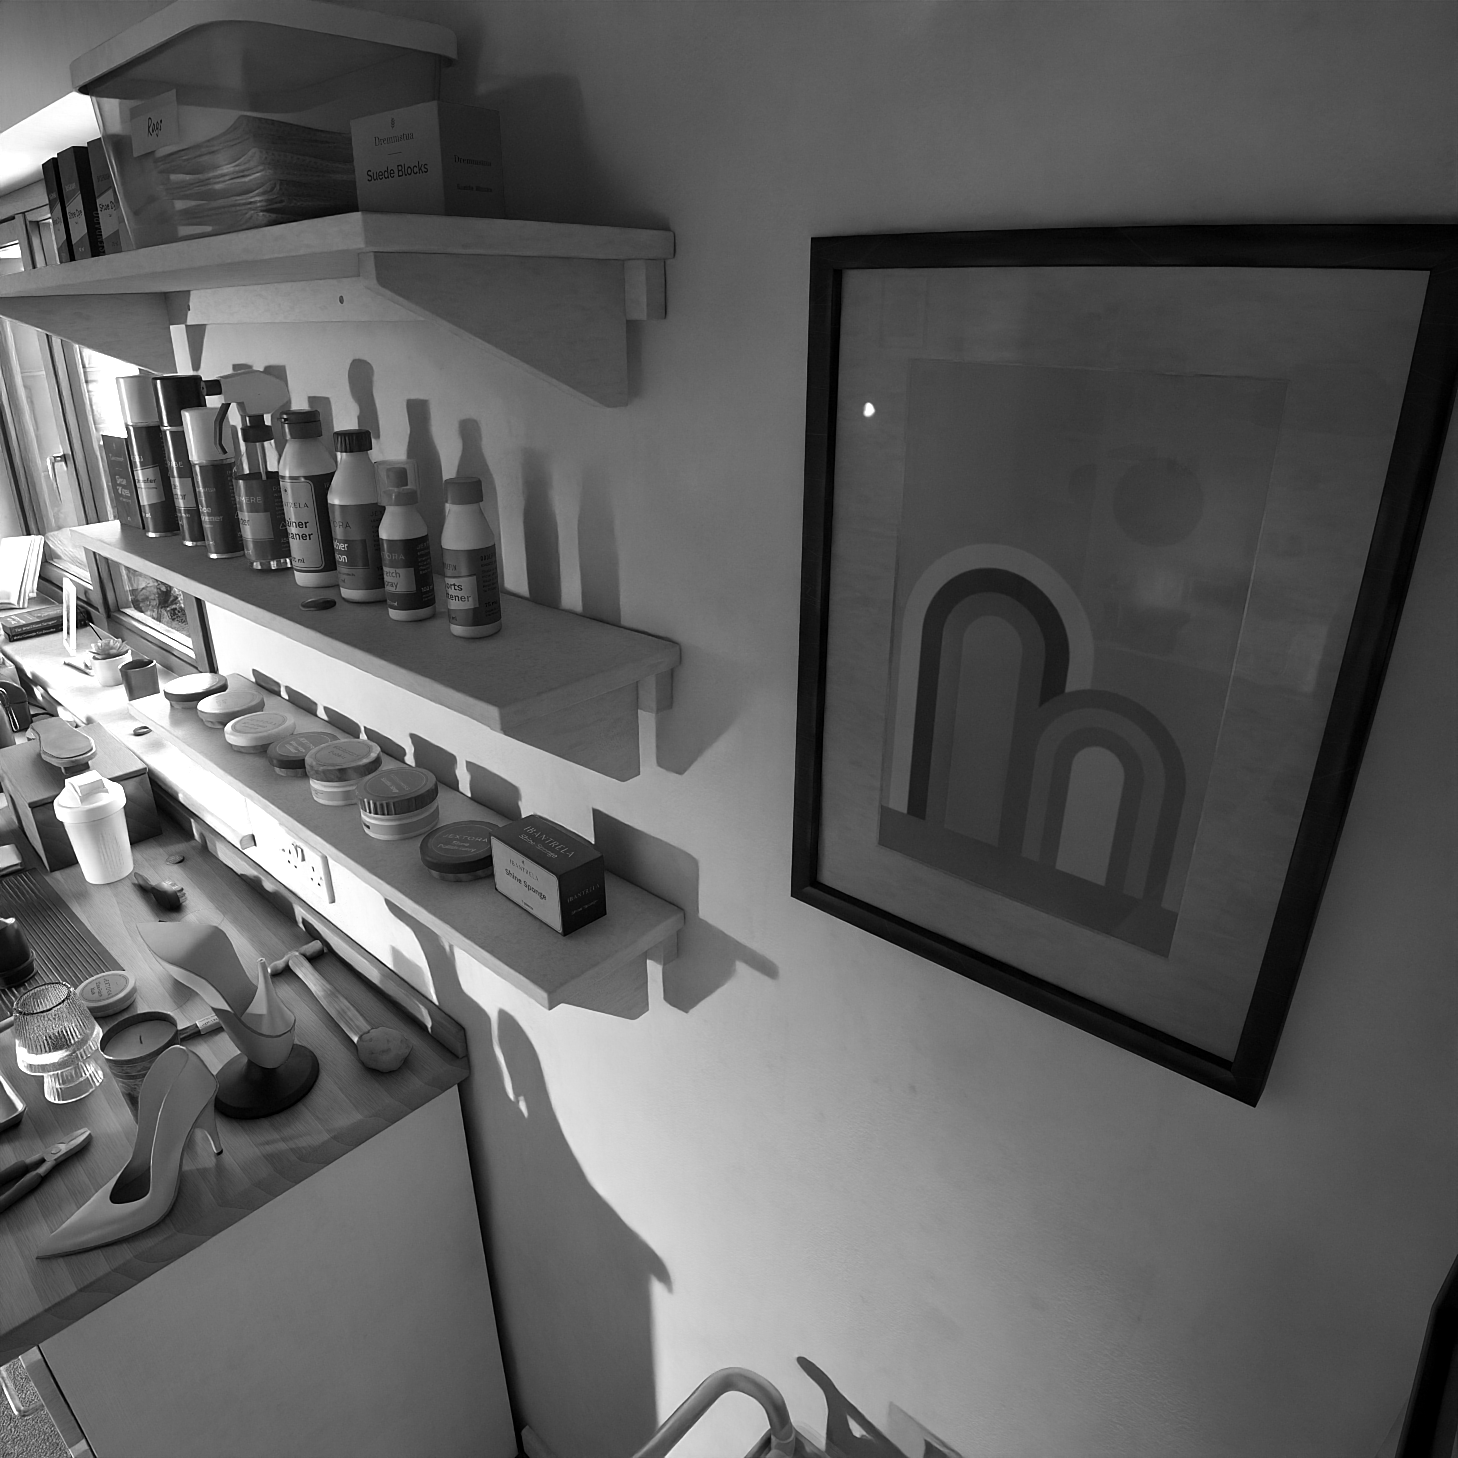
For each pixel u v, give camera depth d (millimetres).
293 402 1088
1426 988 482
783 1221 920
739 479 689
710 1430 1158
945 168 525
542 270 623
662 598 778
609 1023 1022
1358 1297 552
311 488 896
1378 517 421
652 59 631
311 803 1058
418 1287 1322
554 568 858
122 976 1376
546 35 684
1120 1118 632
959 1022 701
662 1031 960
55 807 1579
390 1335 1304
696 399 694
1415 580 436
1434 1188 505
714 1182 980
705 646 761
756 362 650
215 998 1148
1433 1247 514
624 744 802
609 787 898
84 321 1132
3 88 1455
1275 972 513
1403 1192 518
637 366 722
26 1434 1600
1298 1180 559
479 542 761
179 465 1073
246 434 950
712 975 879
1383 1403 559
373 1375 1298
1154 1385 676
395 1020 1338
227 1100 1173
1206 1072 557
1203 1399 650
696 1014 913
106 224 915
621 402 703
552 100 699
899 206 550
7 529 2926
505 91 728
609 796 902
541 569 871
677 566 756
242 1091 1183
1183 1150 606
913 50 516
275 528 975
